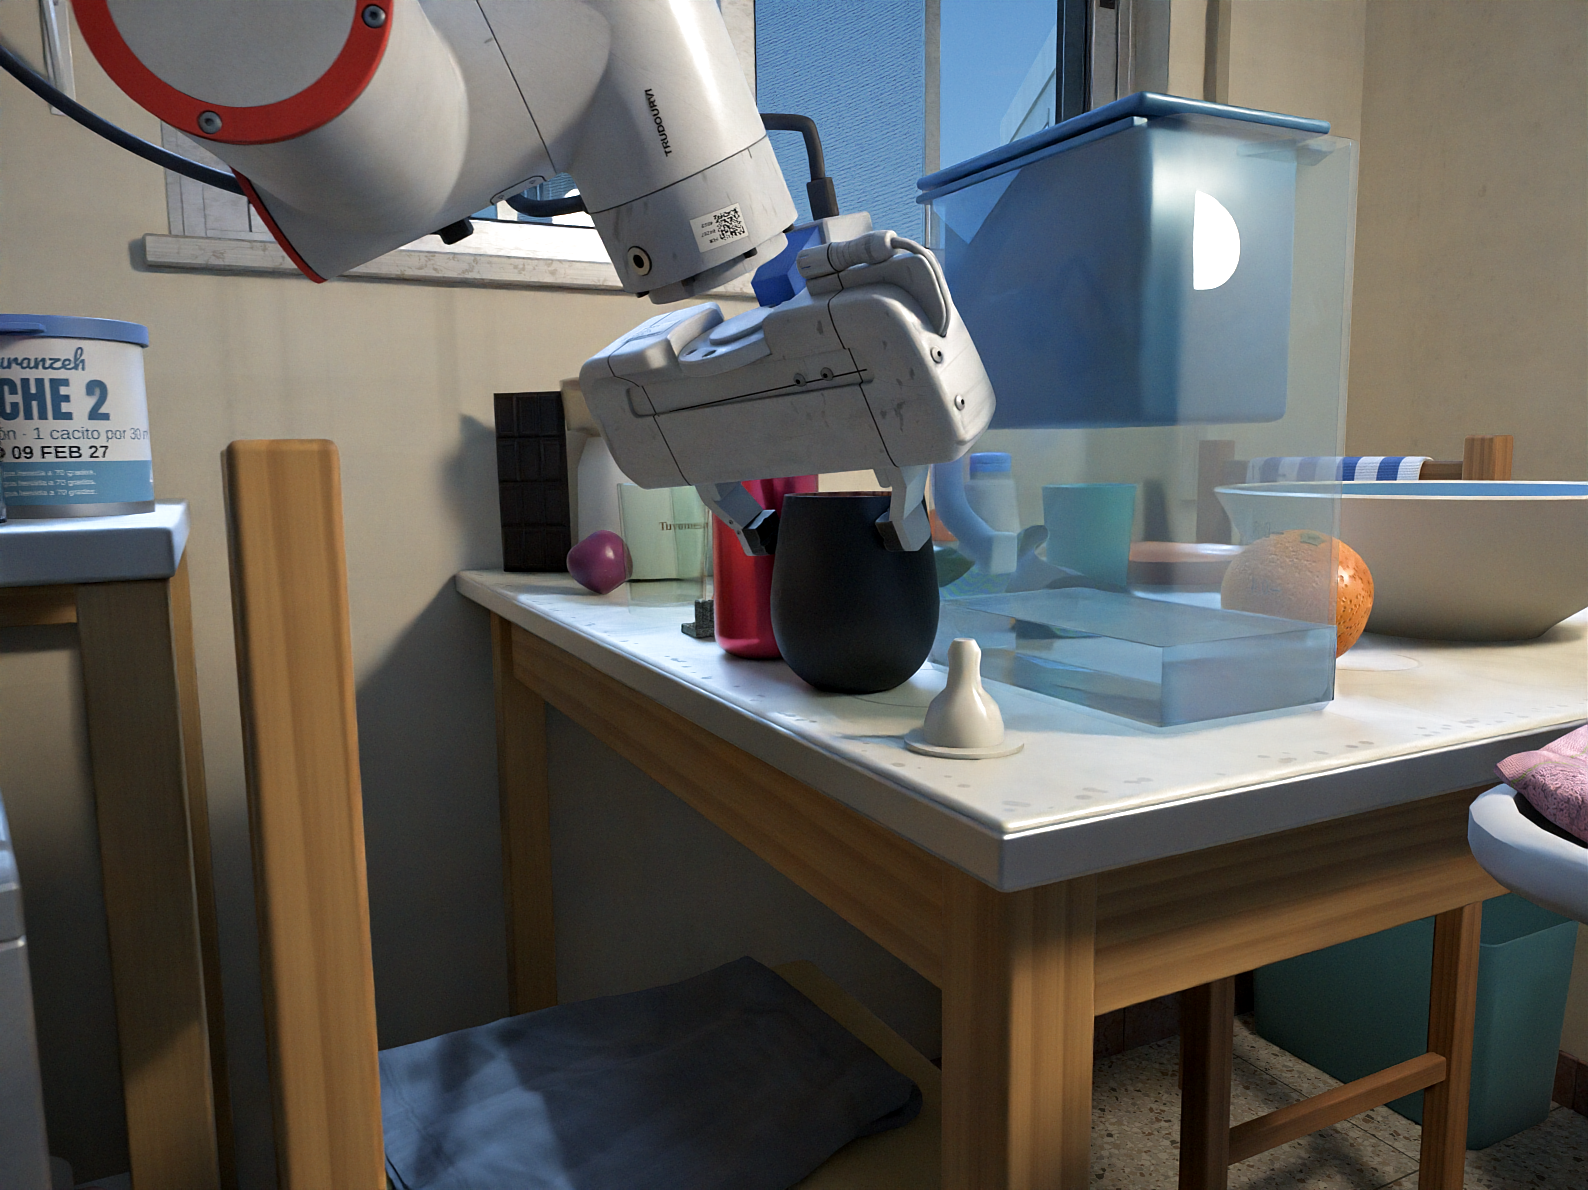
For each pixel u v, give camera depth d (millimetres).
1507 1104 1396
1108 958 432
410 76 329
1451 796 516
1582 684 539
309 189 352
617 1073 689
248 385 1044
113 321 694
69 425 681
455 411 1128
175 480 1026
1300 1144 1407
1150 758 422
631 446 556
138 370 723
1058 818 362
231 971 1092
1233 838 398
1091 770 408
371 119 320
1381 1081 1137
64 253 970
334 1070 376
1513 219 1466
